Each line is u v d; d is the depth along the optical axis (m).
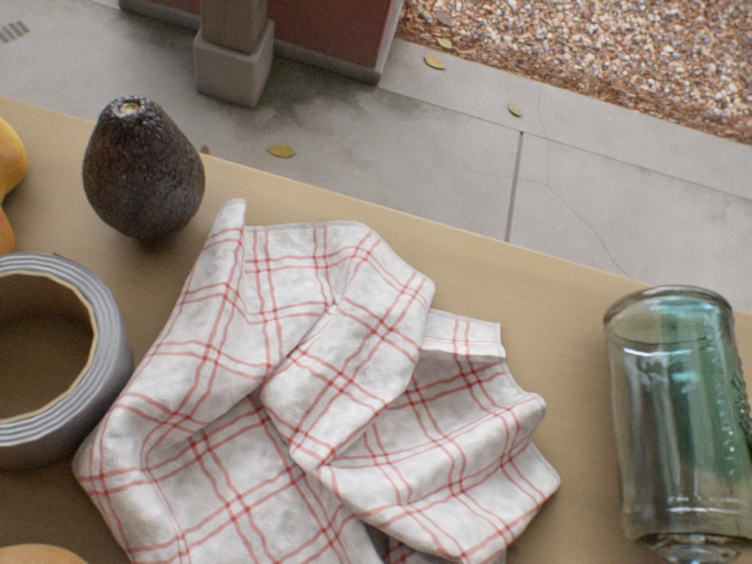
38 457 0.332
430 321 0.427
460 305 0.441
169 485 0.349
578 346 0.442
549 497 0.391
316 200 0.459
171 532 0.320
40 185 0.426
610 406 0.426
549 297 0.456
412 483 0.344
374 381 0.374
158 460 0.355
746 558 0.395
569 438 0.411
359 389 0.373
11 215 0.413
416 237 0.460
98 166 0.356
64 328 0.386
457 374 0.414
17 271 0.345
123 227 0.382
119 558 0.336
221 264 0.386
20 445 0.308
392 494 0.336
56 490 0.346
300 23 1.633
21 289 0.360
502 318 0.442
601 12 2.066
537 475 0.388
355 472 0.347
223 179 0.453
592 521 0.389
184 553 0.326
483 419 0.383
